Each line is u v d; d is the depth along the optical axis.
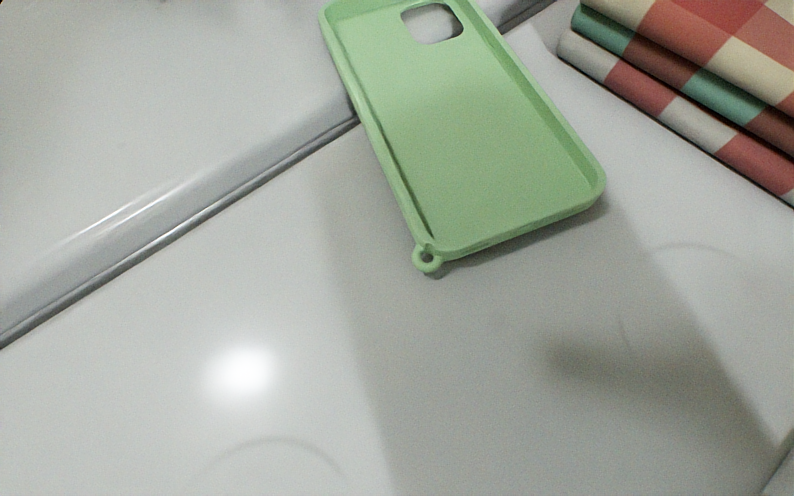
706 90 0.133
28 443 0.109
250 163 0.163
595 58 0.155
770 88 0.116
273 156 0.169
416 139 0.146
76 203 0.145
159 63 0.177
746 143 0.134
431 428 0.108
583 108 0.158
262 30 0.185
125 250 0.152
